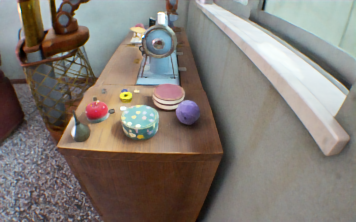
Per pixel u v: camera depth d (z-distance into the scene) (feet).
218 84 2.452
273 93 1.164
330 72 1.067
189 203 2.186
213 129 1.808
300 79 0.906
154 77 2.657
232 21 2.024
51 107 3.746
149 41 2.223
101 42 6.269
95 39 6.178
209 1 3.270
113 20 5.841
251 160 1.435
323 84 0.898
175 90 2.038
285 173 0.976
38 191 3.366
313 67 1.106
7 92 4.126
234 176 1.762
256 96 1.406
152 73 2.735
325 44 1.119
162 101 1.914
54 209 3.134
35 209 3.019
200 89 2.512
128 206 2.190
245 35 1.524
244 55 1.630
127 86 2.441
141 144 1.588
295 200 0.847
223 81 2.244
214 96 2.637
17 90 6.408
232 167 1.836
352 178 0.519
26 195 3.209
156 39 2.152
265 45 1.347
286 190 0.941
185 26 6.147
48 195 3.351
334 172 0.619
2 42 5.661
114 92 2.190
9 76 6.621
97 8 5.533
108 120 1.792
